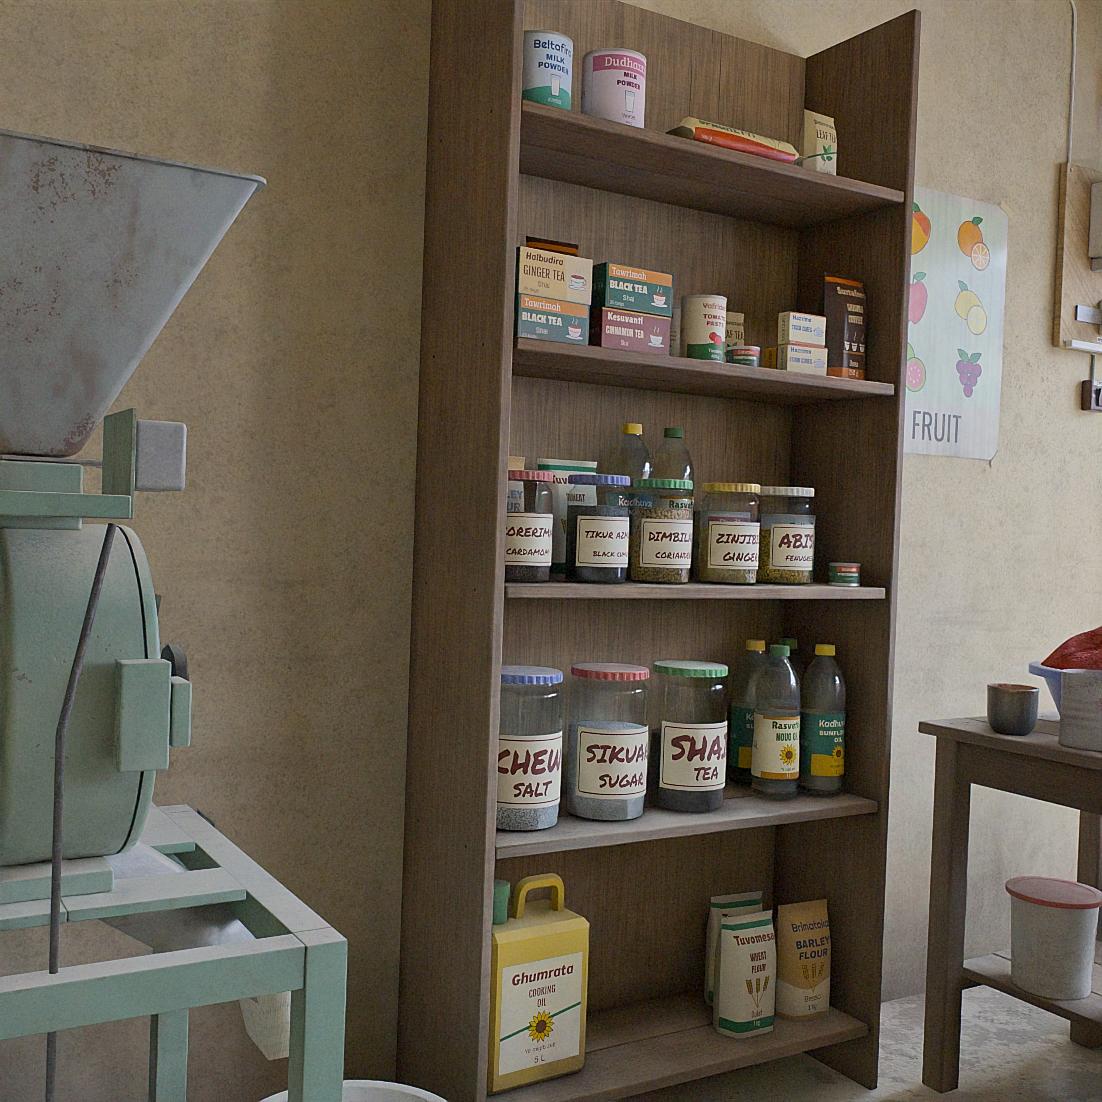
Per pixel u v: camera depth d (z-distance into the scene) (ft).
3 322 3.651
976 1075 7.317
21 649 3.535
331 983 3.615
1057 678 6.981
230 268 5.913
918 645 8.475
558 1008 6.166
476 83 5.915
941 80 8.400
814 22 7.787
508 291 5.648
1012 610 8.975
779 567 6.870
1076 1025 7.836
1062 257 9.032
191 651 5.879
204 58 5.815
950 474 8.583
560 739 6.139
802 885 7.580
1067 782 6.393
